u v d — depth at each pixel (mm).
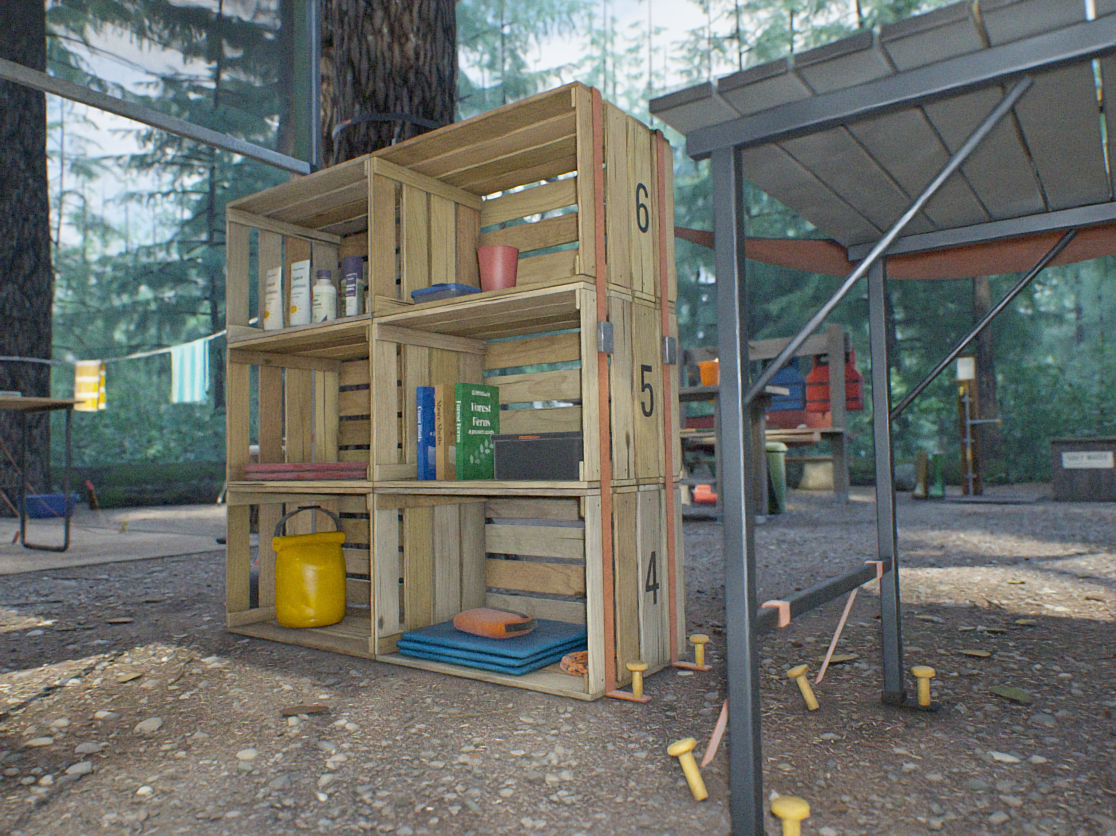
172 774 992
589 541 1265
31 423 6731
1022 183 993
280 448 1968
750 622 763
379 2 2786
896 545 1224
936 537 3597
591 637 1257
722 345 783
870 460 9493
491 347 1816
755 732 760
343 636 1725
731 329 778
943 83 674
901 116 788
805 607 898
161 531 4719
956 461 9109
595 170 1326
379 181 1600
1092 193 1038
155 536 4436
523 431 1755
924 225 1169
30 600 2375
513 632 1477
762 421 4954
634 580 1370
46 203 6980
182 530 4875
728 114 776
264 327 1880
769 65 698
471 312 1477
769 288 12463
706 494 6126
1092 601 2027
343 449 2753
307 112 2290
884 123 804
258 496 1904
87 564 3174
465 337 1773
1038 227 1116
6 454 6585
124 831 846
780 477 5154
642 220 1451
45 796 945
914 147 869
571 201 1698
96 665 1558
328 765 1020
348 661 1550
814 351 6038
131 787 962
